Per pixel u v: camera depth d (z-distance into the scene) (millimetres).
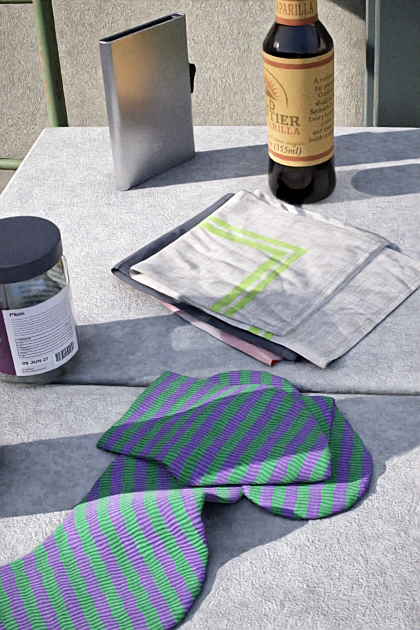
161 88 868
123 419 617
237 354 673
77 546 527
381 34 945
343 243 764
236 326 689
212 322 695
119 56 817
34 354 635
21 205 875
